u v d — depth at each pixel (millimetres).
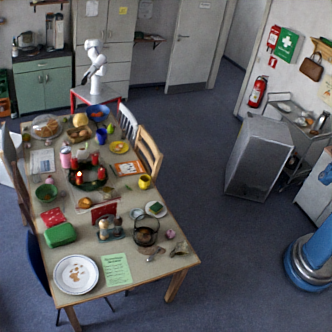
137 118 4110
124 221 1872
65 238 1636
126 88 4219
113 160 2291
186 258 1726
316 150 3272
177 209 2974
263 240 2804
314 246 2268
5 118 3727
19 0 3021
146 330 2004
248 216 3025
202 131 4095
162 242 1792
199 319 2122
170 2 3960
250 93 4160
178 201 3057
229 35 6323
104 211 1762
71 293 1424
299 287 2359
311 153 3355
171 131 3984
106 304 2122
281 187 3278
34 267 1534
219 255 2617
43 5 3224
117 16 3376
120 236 1775
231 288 2366
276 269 2553
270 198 3275
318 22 2750
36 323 1885
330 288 2414
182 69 4564
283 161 2760
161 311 2142
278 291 2372
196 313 2161
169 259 1706
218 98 4948
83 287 1477
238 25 5954
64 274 1519
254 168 2897
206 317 2141
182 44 4221
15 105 3995
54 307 2019
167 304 2195
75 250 1654
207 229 2830
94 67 2227
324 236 2151
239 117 4501
